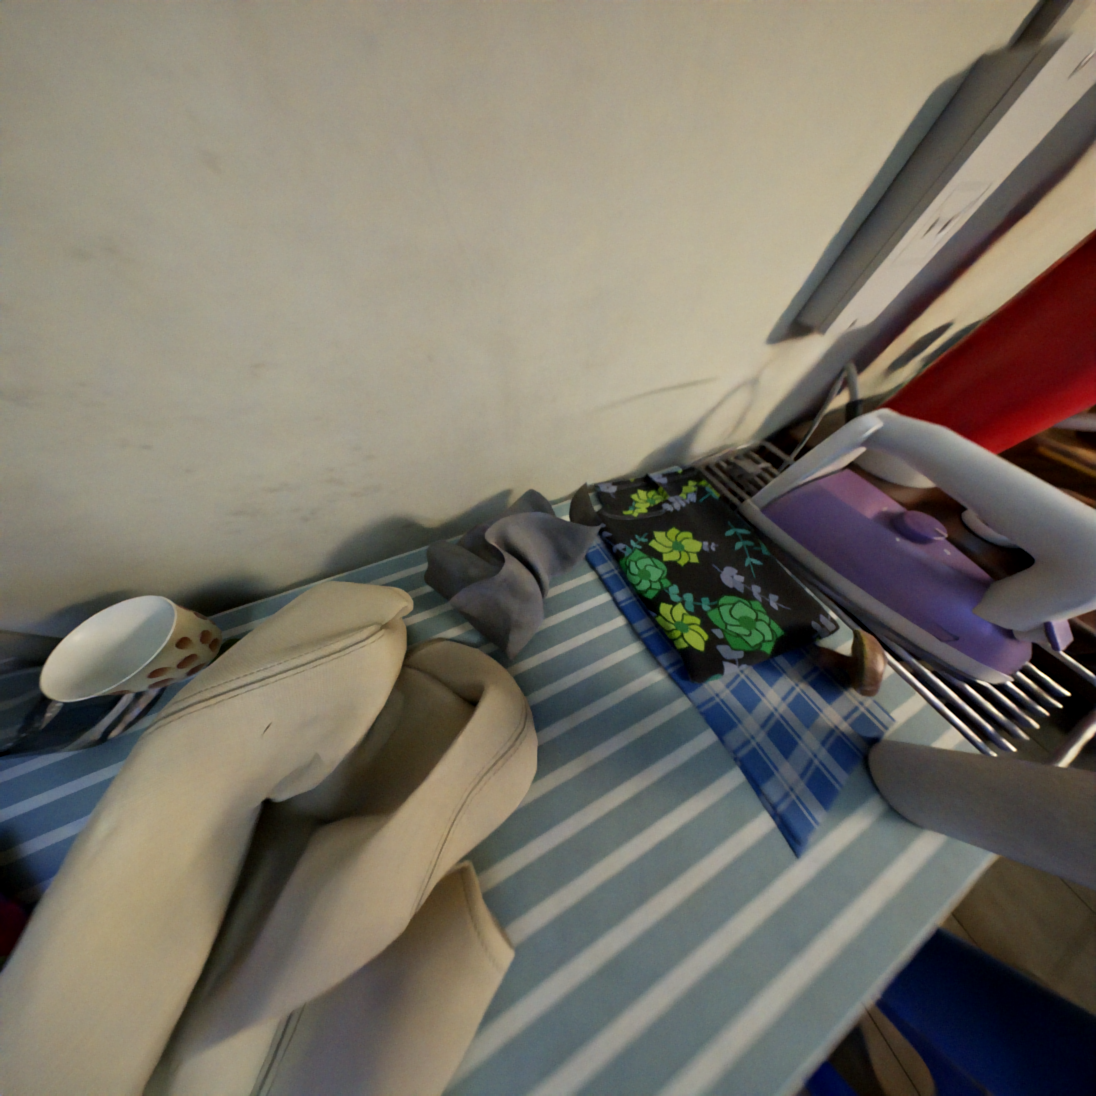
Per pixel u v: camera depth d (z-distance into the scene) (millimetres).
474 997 115
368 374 153
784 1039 132
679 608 233
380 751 160
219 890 106
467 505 280
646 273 168
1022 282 363
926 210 175
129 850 97
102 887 92
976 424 280
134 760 106
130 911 95
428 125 98
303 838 134
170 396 128
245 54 78
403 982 116
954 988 260
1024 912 694
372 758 157
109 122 78
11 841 162
